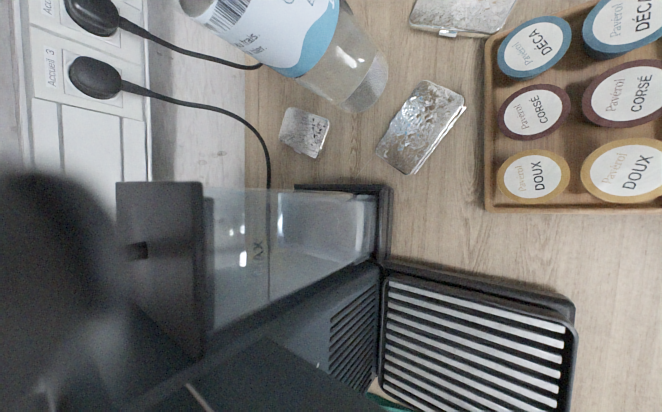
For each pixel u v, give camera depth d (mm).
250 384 93
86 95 244
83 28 240
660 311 169
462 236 242
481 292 209
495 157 218
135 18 273
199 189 93
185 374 97
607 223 182
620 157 156
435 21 238
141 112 284
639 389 177
